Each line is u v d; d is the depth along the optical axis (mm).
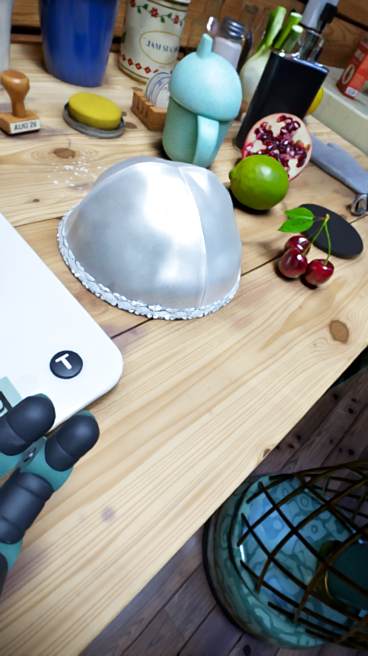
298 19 459
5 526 79
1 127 305
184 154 351
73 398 164
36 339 176
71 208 271
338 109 658
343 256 366
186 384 212
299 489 630
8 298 185
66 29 363
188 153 349
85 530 150
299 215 290
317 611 696
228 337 247
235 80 307
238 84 312
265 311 276
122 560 148
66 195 284
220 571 746
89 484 162
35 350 172
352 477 1123
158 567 151
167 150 360
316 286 322
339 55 961
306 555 756
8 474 153
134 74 484
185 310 236
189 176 223
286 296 297
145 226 214
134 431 184
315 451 1138
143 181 210
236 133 491
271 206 352
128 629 720
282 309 285
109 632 707
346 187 505
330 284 332
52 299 194
